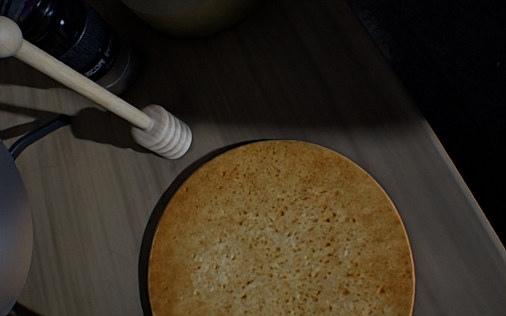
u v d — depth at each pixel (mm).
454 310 148
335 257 165
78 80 143
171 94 220
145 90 227
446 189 160
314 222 172
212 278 181
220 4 199
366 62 186
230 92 207
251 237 180
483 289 146
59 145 240
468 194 157
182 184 200
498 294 144
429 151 166
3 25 113
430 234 158
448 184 160
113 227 211
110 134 228
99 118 234
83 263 212
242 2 204
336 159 175
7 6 181
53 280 216
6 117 265
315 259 168
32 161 245
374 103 179
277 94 197
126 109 168
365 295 157
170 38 231
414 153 168
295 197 177
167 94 221
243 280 176
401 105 175
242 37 213
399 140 171
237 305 174
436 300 151
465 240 153
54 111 249
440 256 154
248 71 207
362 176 170
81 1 190
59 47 183
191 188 197
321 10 201
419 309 152
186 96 216
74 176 230
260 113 198
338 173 174
